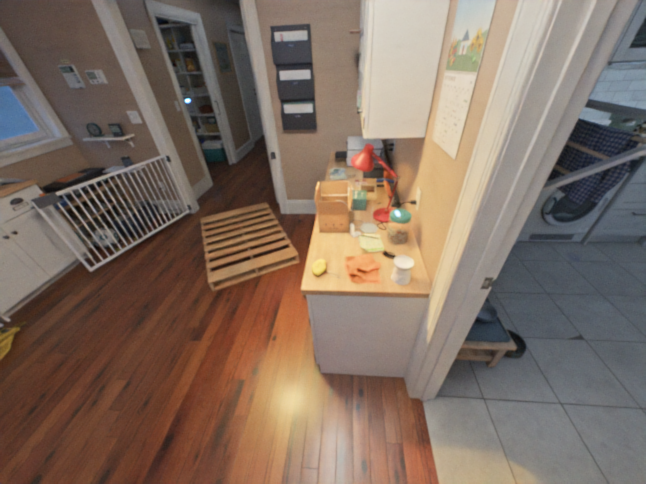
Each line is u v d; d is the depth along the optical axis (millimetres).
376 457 1211
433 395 1373
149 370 1603
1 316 1922
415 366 1277
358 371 1500
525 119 539
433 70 1037
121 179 3012
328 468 1186
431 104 1118
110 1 2097
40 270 2144
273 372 1561
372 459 1206
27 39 2257
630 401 1356
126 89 2445
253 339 1751
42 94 2502
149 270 2388
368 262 1200
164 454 1254
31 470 1225
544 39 463
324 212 1345
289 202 3061
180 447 1274
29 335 1854
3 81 2244
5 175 2255
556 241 2488
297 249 2556
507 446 1224
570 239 2432
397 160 1918
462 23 802
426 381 1282
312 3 1973
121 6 2401
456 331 991
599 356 1557
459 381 1474
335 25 2043
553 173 1170
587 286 2011
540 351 1598
